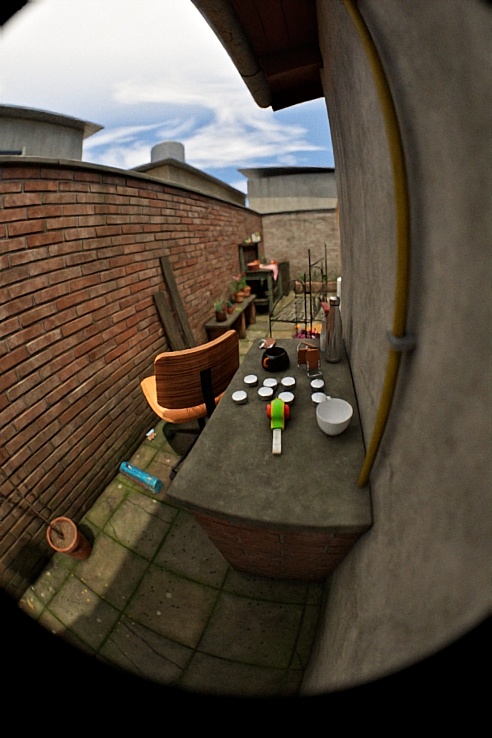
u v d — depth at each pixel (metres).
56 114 1.435
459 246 0.156
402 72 0.154
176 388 0.996
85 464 0.945
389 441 0.330
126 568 0.548
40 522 0.456
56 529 0.480
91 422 1.080
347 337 0.978
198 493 0.408
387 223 0.371
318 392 0.708
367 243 0.548
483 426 0.106
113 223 1.320
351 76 0.362
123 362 1.438
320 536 0.358
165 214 1.916
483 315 0.125
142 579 0.515
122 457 1.277
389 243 0.372
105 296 1.296
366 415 0.531
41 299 0.823
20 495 0.429
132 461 1.323
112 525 0.790
